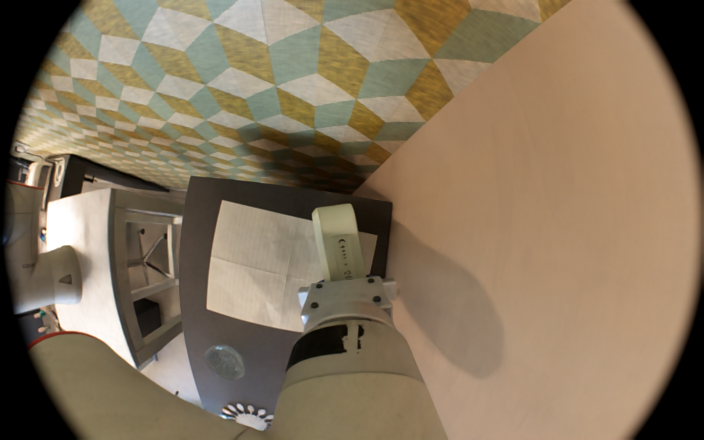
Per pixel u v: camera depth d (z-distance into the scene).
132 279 0.709
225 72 0.127
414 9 0.069
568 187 0.054
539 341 0.055
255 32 0.088
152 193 0.805
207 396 0.181
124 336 0.135
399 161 0.284
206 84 0.137
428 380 0.130
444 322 0.136
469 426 0.067
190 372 0.772
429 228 0.186
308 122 0.239
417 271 0.196
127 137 0.194
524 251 0.080
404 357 0.070
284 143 0.309
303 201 0.253
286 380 0.060
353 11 0.077
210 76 0.126
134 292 0.386
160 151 0.301
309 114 0.219
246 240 0.230
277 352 0.229
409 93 0.161
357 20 0.085
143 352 0.167
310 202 0.256
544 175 0.069
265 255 0.236
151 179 0.603
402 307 0.213
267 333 0.228
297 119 0.231
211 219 0.218
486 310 0.098
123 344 0.129
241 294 0.223
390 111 0.198
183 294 0.197
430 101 0.166
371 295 0.132
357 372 0.055
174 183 0.696
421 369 0.146
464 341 0.109
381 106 0.191
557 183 0.061
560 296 0.052
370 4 0.070
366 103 0.189
